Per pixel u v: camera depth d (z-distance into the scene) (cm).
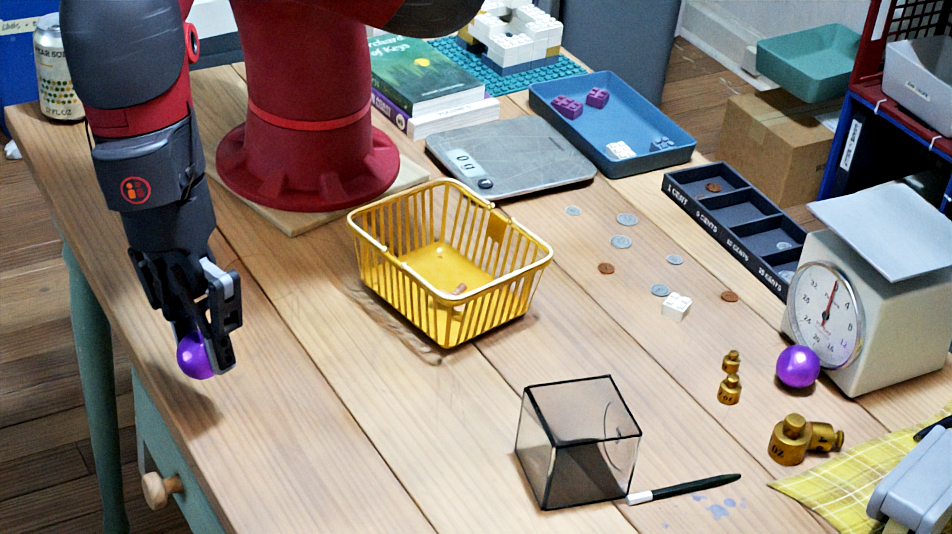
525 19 172.7
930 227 119.5
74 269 160.5
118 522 189.3
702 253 140.0
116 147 95.0
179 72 96.3
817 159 285.4
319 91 133.7
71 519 196.4
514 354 123.2
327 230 137.3
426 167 149.4
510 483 109.1
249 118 139.7
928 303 117.5
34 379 221.5
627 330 127.8
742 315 131.4
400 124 155.4
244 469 107.6
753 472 112.6
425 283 117.3
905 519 99.7
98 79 93.8
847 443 116.7
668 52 236.1
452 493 107.5
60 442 209.6
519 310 127.9
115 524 189.2
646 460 112.7
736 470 112.6
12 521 194.5
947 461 105.9
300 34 129.9
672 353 125.4
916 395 123.1
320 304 126.8
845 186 279.7
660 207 146.9
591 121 161.3
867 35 261.1
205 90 159.9
